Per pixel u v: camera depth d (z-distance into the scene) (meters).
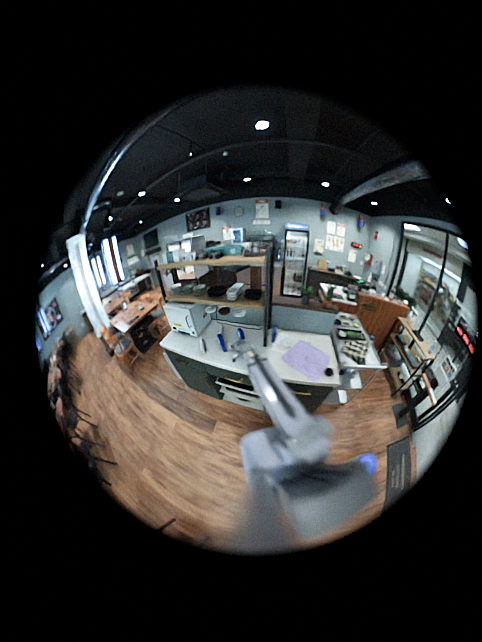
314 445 0.250
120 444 0.588
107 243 0.954
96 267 1.475
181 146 0.661
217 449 0.982
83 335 2.009
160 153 0.598
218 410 1.369
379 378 1.469
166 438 0.952
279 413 0.358
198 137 0.593
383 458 0.502
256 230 3.292
